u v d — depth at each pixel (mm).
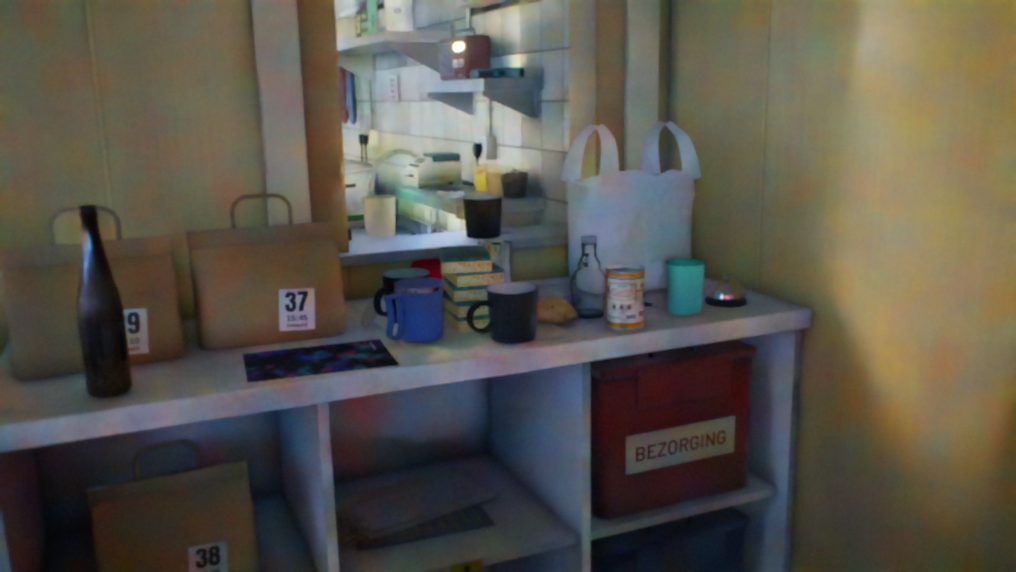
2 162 1606
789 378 1814
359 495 1841
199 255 1561
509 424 1971
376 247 1942
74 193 1663
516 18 2865
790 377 1811
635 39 2046
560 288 1981
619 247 1876
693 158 1933
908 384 1560
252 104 1760
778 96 1786
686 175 1926
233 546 1522
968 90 1391
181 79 1700
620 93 2074
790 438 1834
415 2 3757
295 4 1735
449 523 1753
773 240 1845
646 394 1724
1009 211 1348
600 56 2035
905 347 1557
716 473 1843
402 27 3367
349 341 1589
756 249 1897
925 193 1485
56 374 1416
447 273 1688
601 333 1607
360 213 4080
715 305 1787
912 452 1567
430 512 1769
